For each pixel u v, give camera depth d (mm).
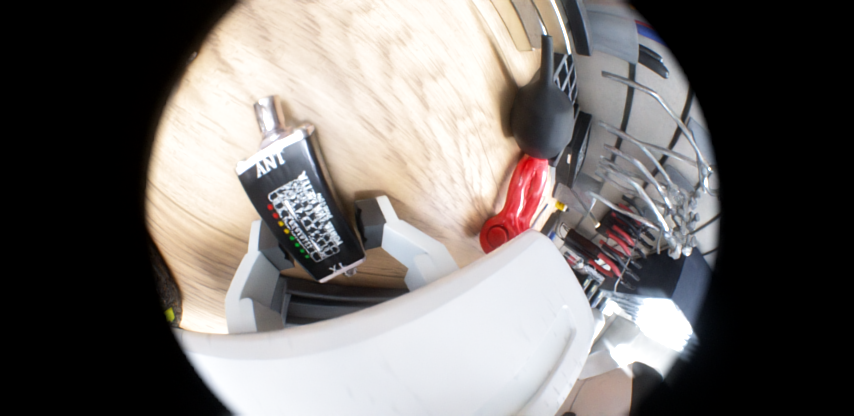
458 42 57
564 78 101
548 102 66
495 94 90
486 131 103
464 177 113
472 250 184
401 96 62
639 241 163
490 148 114
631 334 448
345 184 69
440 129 83
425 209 107
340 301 98
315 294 74
